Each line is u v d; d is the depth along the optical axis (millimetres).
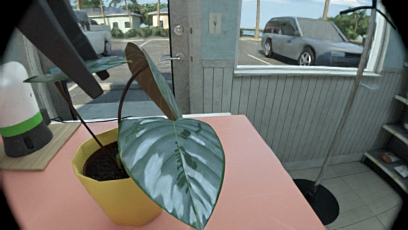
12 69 399
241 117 705
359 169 1665
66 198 359
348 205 1309
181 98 1288
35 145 475
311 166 1704
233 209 353
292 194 383
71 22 182
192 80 1160
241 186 404
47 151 480
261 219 332
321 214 1237
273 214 341
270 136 1462
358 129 1574
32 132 468
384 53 1248
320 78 1274
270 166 462
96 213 334
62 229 296
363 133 1610
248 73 1156
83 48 198
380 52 1283
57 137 545
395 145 1635
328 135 1549
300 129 1470
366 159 1714
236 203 365
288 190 393
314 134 1520
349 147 1669
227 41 1076
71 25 184
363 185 1481
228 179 423
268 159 487
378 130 1628
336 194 1414
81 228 303
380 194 1371
